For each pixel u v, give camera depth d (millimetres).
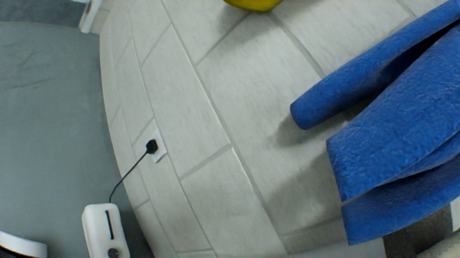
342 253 220
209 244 456
